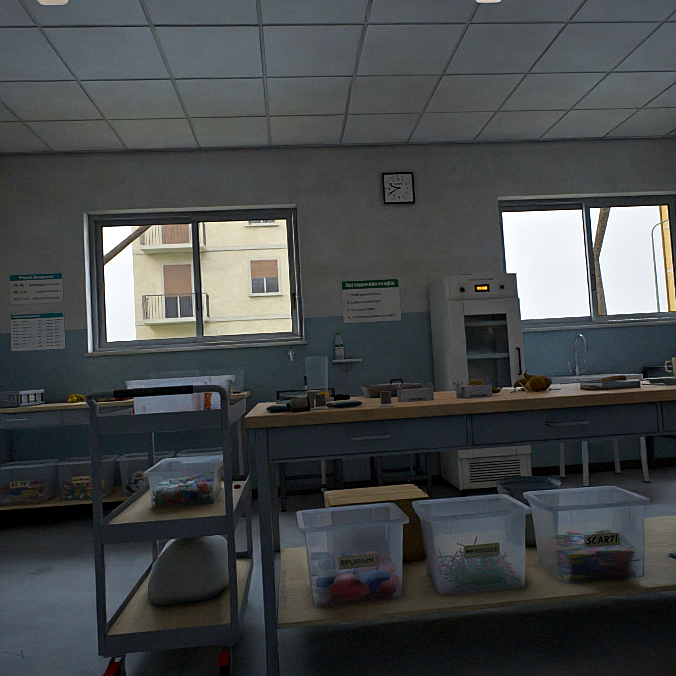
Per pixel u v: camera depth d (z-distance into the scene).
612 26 3.588
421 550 2.489
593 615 2.370
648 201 5.598
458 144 5.340
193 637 1.936
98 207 5.039
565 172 5.411
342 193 5.224
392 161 5.280
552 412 2.061
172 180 5.105
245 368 5.065
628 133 5.352
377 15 3.334
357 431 2.000
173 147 5.052
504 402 2.018
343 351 5.069
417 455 5.013
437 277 5.254
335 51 3.684
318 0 3.166
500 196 5.346
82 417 4.314
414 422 2.018
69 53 3.529
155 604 2.228
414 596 2.105
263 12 3.244
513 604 2.015
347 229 5.210
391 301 5.202
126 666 2.175
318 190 5.208
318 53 3.695
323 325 5.142
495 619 2.386
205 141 4.966
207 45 3.529
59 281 4.972
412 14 3.344
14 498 4.376
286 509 4.487
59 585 3.105
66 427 4.913
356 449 1.996
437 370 5.061
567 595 2.034
